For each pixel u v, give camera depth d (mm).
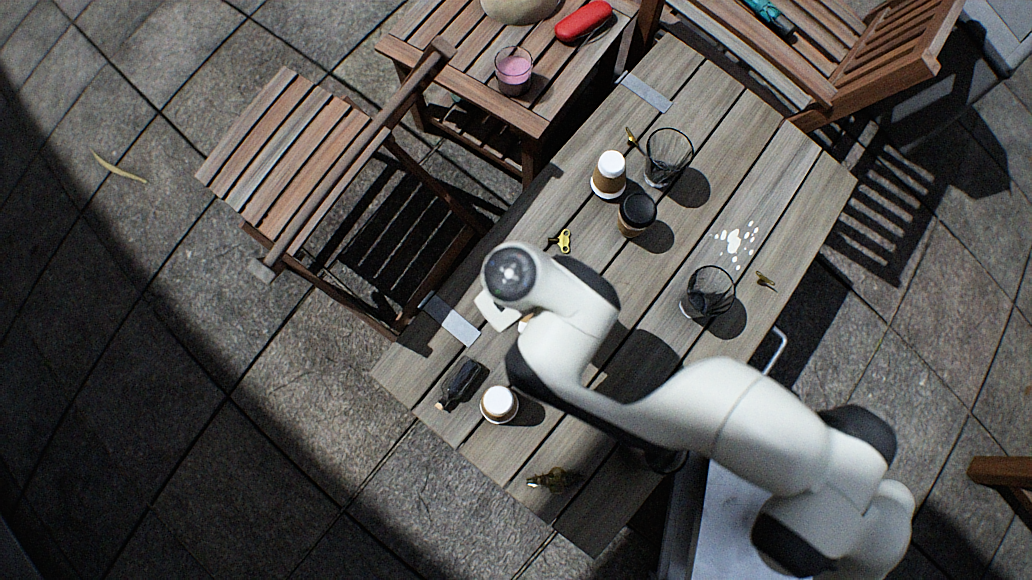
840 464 566
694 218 1107
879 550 554
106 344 1641
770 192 1114
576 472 1024
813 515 560
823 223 1100
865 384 1564
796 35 1336
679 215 1108
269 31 1846
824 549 554
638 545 1502
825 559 554
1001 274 1614
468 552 1510
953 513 1468
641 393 1048
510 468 1029
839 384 1567
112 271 1686
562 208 1115
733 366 614
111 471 1560
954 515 1467
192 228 1710
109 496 1544
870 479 559
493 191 1699
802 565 552
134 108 1805
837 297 1616
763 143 1135
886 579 1442
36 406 1603
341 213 1695
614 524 1005
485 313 890
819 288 1622
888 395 1554
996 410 1525
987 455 1497
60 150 1791
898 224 1655
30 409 1601
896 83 860
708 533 1120
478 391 1055
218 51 1834
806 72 1060
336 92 1775
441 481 1548
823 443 541
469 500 1537
